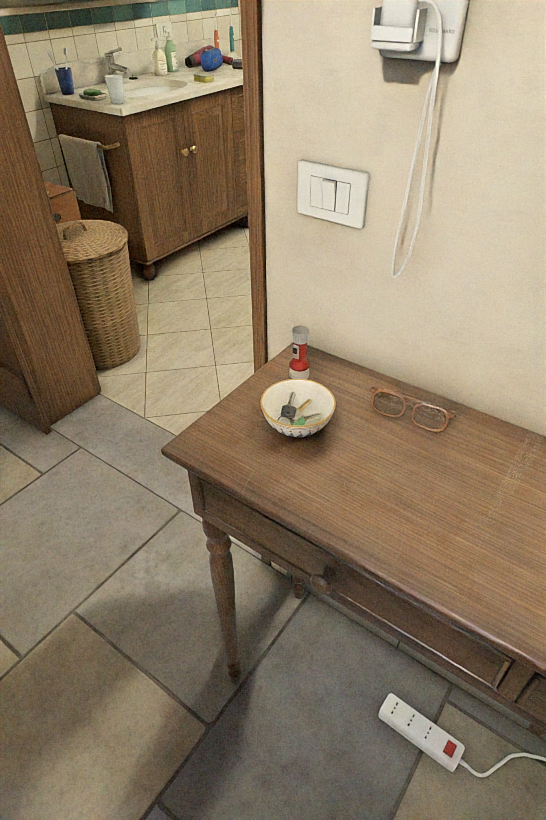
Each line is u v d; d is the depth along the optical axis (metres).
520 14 0.568
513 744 1.228
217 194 3.072
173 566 1.590
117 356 2.319
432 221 0.744
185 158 2.773
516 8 0.567
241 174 3.173
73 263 1.977
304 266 0.917
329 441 0.807
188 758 1.215
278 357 0.974
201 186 2.950
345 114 0.736
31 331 1.837
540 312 0.722
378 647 1.400
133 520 1.721
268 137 0.826
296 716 1.277
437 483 0.742
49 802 1.153
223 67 3.108
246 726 1.262
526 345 0.759
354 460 0.777
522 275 0.711
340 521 0.695
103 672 1.360
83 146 2.510
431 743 1.196
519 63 0.591
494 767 1.186
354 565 0.657
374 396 0.847
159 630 1.441
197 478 0.834
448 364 0.852
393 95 0.686
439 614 0.607
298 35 0.716
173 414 2.111
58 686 1.335
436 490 0.732
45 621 1.465
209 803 1.149
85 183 2.643
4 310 1.679
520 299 0.729
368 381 0.917
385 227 0.790
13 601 1.511
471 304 0.775
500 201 0.678
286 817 1.129
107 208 2.687
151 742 1.238
